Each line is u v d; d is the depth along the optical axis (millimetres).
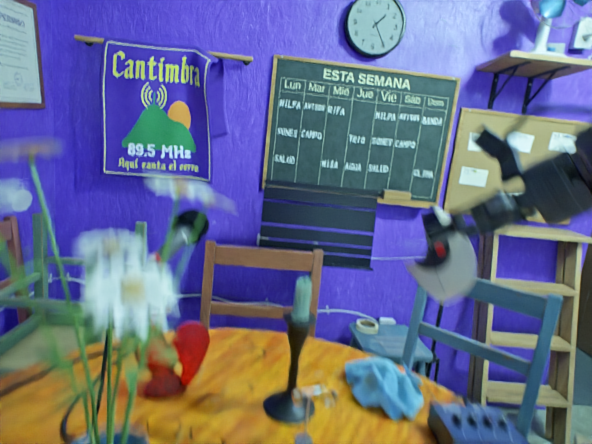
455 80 1640
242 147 1671
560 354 1743
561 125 1703
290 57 1589
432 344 1788
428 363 1809
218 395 689
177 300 1796
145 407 637
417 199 1739
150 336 251
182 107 1557
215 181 1695
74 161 1649
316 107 1638
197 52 1503
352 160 1691
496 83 1662
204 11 1556
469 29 1617
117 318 185
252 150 1676
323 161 1686
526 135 1703
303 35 1591
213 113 1588
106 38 1495
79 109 1608
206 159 1605
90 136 1632
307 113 1642
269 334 944
